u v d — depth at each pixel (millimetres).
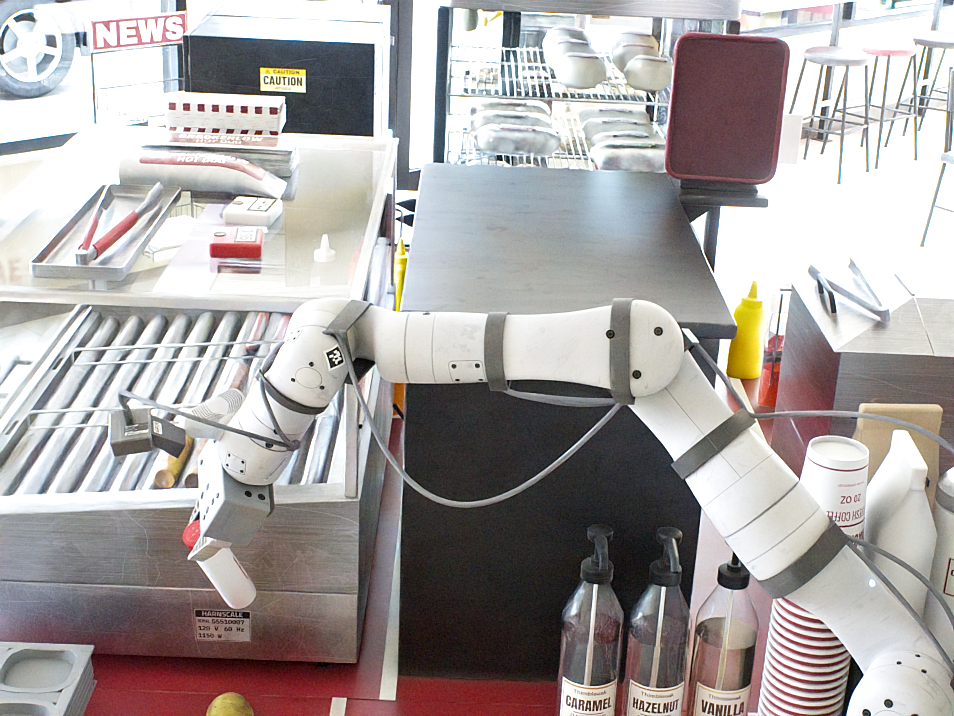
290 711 1814
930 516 1498
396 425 2621
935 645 1369
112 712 1796
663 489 1792
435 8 13094
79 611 1832
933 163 8418
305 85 2922
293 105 2938
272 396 1450
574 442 1768
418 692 1864
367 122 2951
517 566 1832
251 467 1510
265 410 1471
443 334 1410
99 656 1906
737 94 2218
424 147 8225
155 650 1854
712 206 2279
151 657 1910
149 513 1781
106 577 1814
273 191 2059
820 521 1383
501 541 1818
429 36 11691
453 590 1845
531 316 1403
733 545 1402
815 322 2280
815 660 1539
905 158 8502
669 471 1783
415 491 1792
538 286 1790
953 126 8523
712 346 1722
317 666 1903
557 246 1947
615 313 1379
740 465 1391
